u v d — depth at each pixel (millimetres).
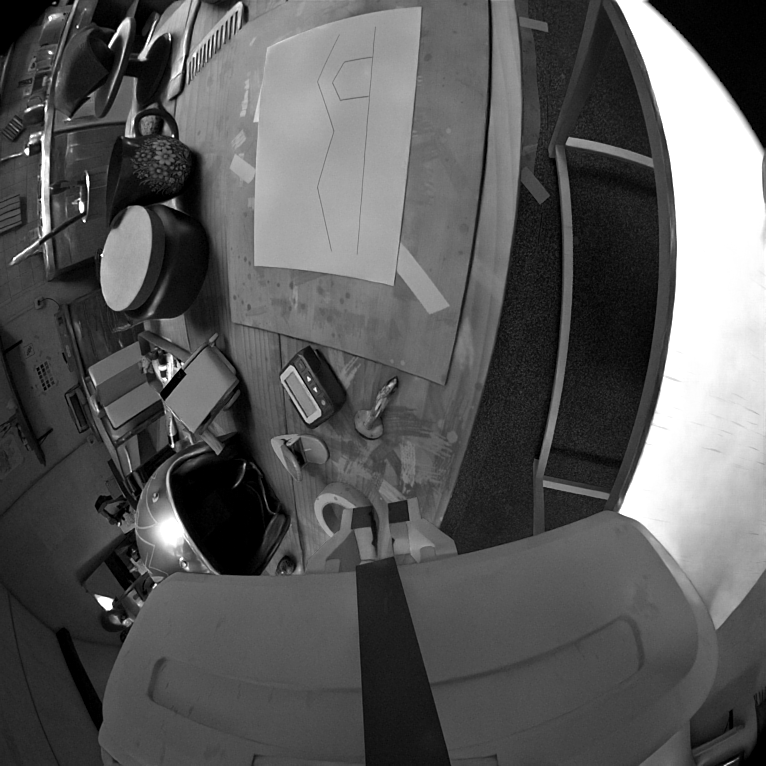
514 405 898
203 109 203
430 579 76
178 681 57
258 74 152
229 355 400
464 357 230
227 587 89
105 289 249
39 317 1021
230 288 322
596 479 808
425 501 330
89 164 665
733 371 76
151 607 81
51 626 1312
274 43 123
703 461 127
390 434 312
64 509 1531
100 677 1474
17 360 933
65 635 1396
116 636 2130
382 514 382
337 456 375
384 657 51
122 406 972
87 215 250
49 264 736
